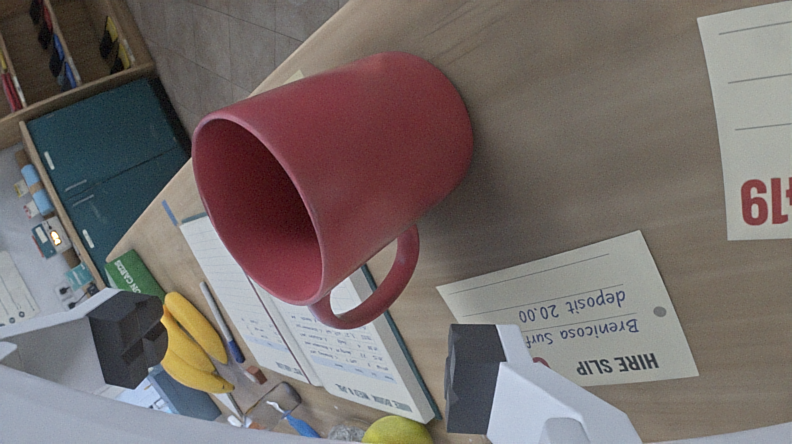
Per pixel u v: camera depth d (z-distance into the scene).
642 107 0.144
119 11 2.290
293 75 0.257
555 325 0.218
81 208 1.985
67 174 1.960
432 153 0.173
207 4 1.804
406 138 0.162
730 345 0.157
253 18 1.651
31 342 0.069
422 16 0.185
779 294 0.134
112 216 2.091
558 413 0.061
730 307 0.151
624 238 0.172
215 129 0.164
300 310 0.371
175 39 2.123
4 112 2.061
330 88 0.156
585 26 0.144
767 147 0.119
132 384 0.084
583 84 0.155
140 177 2.228
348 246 0.145
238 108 0.139
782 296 0.134
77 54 2.414
